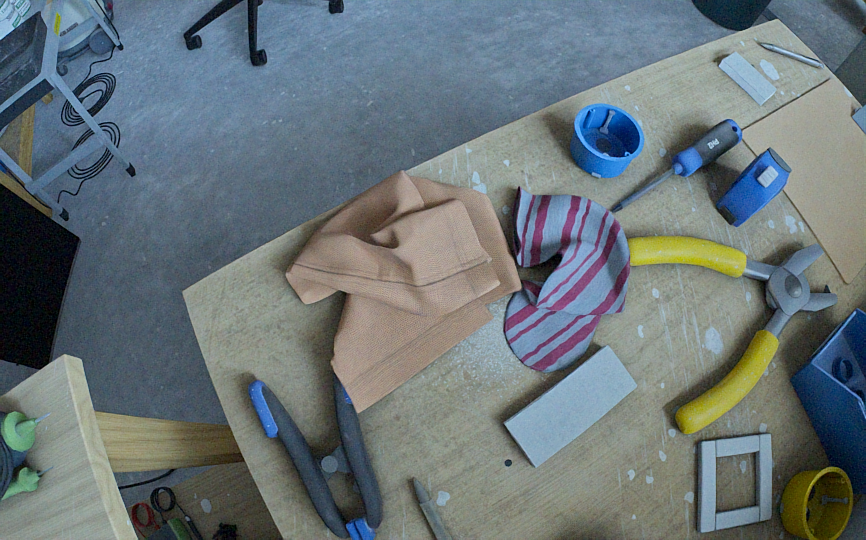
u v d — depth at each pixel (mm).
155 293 1190
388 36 1550
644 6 1640
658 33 1570
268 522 741
